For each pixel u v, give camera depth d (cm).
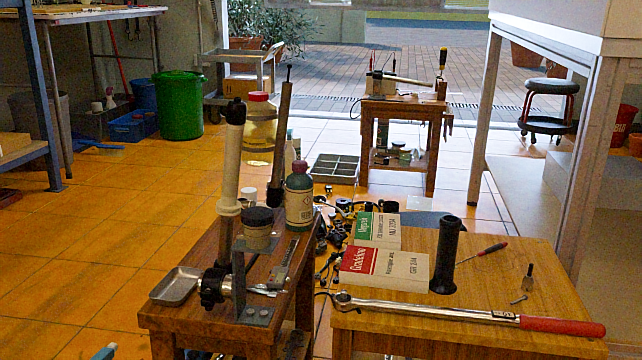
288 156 253.4
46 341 141.0
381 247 92.1
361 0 457.8
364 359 102.0
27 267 177.0
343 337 76.7
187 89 311.7
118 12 274.9
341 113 404.0
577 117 354.6
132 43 388.6
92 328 146.7
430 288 82.6
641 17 86.5
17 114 254.8
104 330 146.0
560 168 183.9
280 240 106.3
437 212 216.6
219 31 372.3
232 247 75.1
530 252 95.5
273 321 80.6
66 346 139.2
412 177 270.3
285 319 142.9
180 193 242.8
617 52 89.5
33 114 254.2
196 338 84.9
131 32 385.6
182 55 385.4
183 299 83.4
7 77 291.3
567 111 337.5
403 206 234.0
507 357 73.9
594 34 91.5
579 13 100.2
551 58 121.9
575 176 99.9
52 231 202.9
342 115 397.8
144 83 389.3
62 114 264.0
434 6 452.0
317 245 196.8
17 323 148.1
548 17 121.5
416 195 246.8
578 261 105.5
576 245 104.5
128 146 310.2
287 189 107.4
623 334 112.0
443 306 78.6
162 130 322.9
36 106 227.9
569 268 107.5
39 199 232.2
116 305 157.4
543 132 324.5
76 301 158.9
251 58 336.0
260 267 95.9
